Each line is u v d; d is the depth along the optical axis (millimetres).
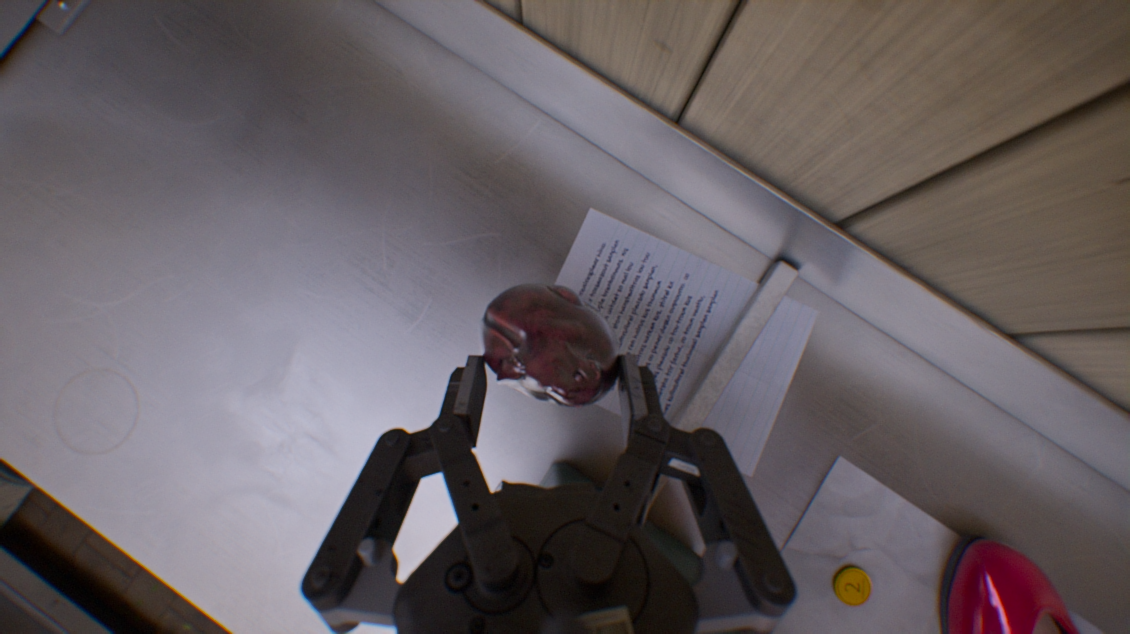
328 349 312
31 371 310
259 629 294
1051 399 264
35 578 1030
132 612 1127
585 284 316
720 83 215
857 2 149
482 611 118
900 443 307
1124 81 127
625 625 114
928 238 220
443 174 324
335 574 125
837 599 296
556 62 266
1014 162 163
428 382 310
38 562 1113
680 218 321
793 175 241
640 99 261
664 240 320
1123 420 242
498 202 322
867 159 203
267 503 302
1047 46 129
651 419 166
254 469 304
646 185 324
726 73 208
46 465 304
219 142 326
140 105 329
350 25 335
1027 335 243
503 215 321
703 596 126
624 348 312
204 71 332
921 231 219
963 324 252
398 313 315
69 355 311
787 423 308
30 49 333
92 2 337
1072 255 181
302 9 336
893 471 305
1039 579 268
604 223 321
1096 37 122
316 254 319
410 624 116
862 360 312
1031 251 191
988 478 304
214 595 296
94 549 1143
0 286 316
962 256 217
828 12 157
